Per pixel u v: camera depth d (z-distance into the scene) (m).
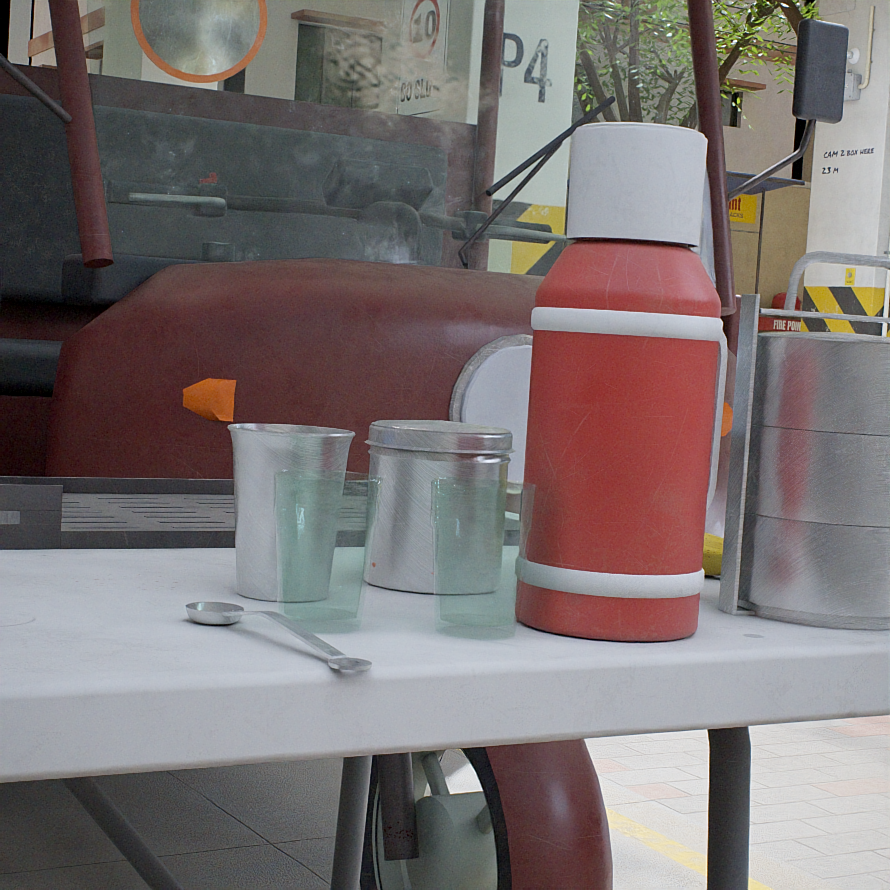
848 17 7.303
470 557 0.990
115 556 1.061
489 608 0.952
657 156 0.865
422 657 0.797
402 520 0.988
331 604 0.931
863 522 0.949
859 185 7.221
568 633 0.873
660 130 0.864
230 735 0.732
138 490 1.408
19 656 0.741
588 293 0.862
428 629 0.873
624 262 0.864
